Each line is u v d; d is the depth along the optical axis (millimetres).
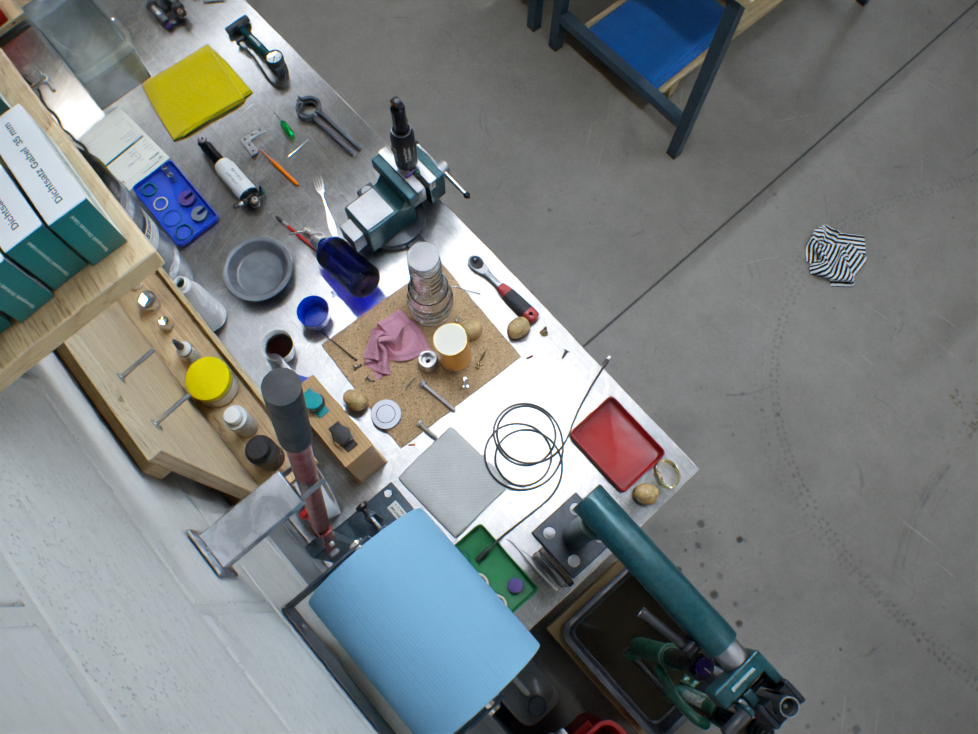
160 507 771
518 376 1580
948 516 2390
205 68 1783
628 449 1535
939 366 2536
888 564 2347
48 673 367
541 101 2820
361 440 1335
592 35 2669
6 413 572
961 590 2322
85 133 1743
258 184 1704
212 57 1791
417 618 835
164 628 547
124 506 673
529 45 2893
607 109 2812
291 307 1620
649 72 2696
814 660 2264
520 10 2942
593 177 2729
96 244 514
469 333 1558
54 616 415
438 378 1574
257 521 801
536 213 2686
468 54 2879
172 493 855
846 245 2650
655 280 2617
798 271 2631
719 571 2341
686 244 2656
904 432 2469
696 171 2740
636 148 2765
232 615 718
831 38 2924
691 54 2728
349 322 1611
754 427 2472
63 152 557
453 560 896
